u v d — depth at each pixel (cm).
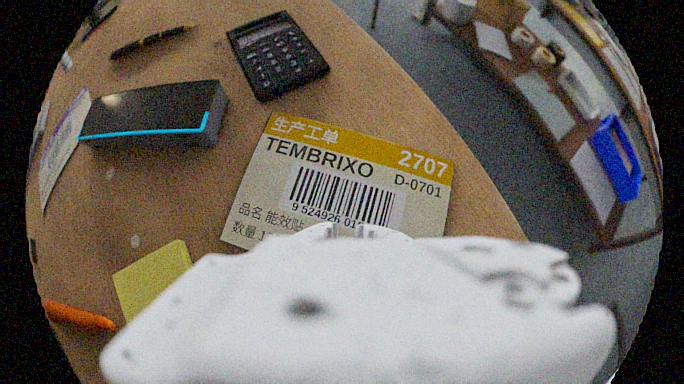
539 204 113.2
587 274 104.5
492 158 117.9
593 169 102.1
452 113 123.2
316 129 19.2
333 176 18.3
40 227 15.3
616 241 85.9
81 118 18.8
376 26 138.0
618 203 100.4
